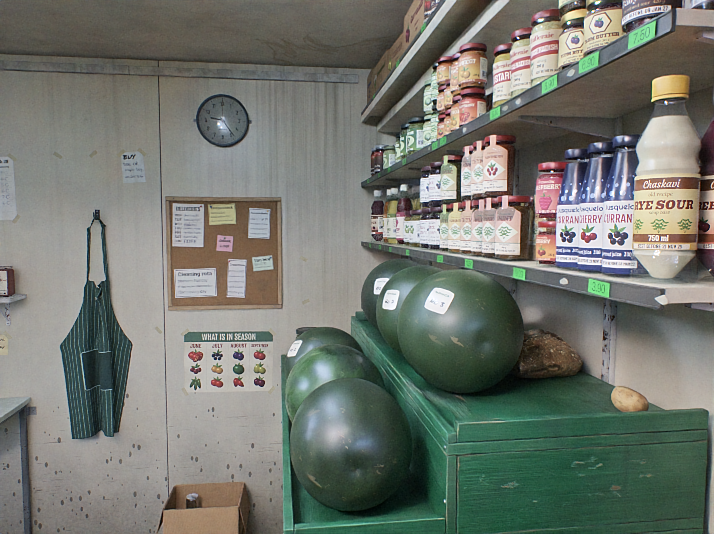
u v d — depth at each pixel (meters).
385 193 2.890
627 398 0.918
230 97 2.713
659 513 0.863
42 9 2.063
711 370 0.882
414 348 1.014
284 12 2.090
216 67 2.730
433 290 1.009
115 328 2.737
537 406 0.976
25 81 2.614
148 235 2.740
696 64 0.741
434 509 0.876
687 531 0.872
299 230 2.841
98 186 2.692
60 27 2.248
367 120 2.850
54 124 2.645
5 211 2.640
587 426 0.835
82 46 2.482
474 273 1.039
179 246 2.753
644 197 0.664
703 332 0.898
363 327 1.669
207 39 2.389
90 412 2.679
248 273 2.809
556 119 1.086
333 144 2.834
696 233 0.654
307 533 0.786
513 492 0.826
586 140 1.233
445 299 0.982
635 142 0.719
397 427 0.855
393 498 0.934
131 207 2.720
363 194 2.874
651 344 1.023
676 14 0.598
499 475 0.821
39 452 2.739
